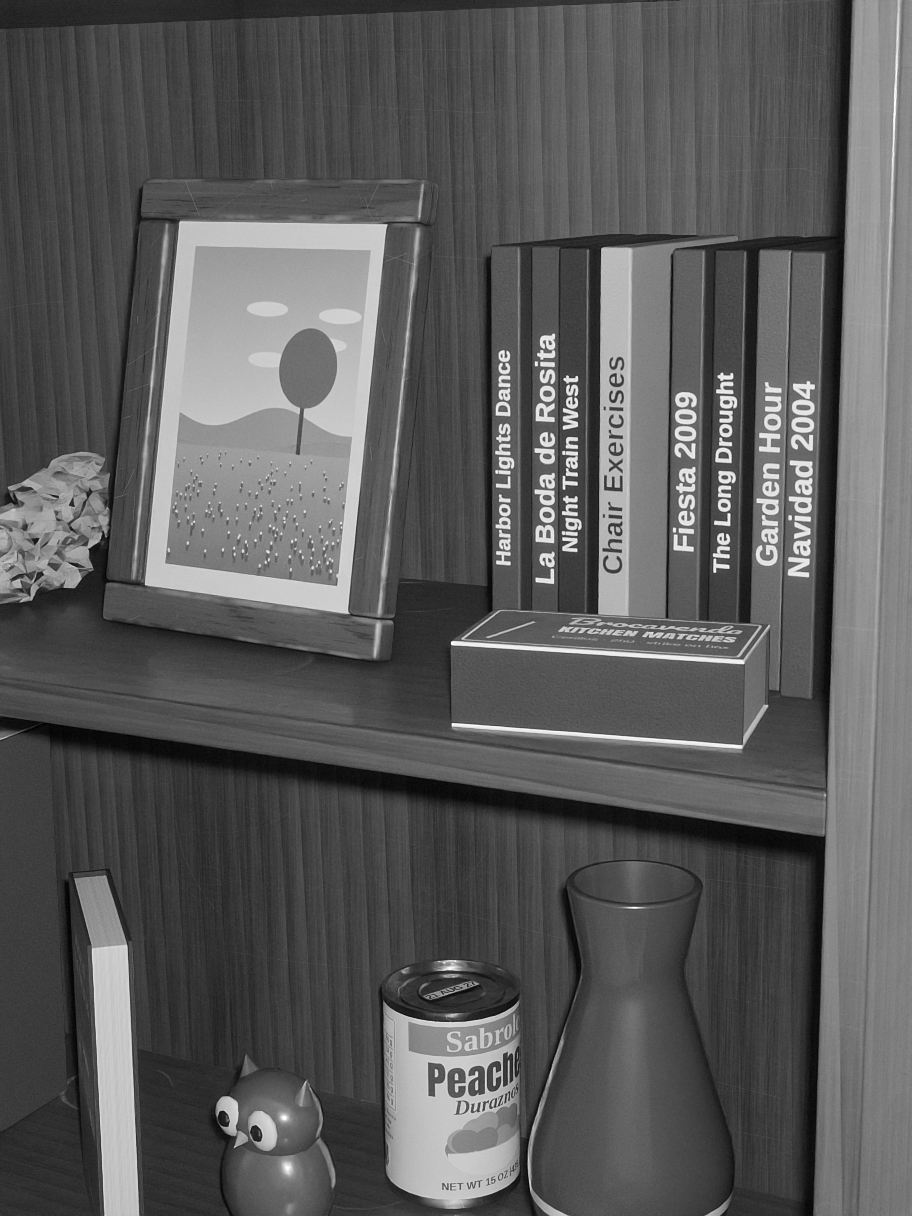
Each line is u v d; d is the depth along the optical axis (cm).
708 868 109.7
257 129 113.6
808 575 87.3
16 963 118.9
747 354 87.4
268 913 123.7
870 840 75.1
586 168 105.2
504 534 94.1
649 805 79.3
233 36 113.1
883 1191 81.4
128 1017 102.0
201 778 124.0
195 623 100.2
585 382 90.3
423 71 108.3
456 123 108.0
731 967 110.2
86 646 99.2
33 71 119.7
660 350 92.6
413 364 94.3
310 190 96.9
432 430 112.2
